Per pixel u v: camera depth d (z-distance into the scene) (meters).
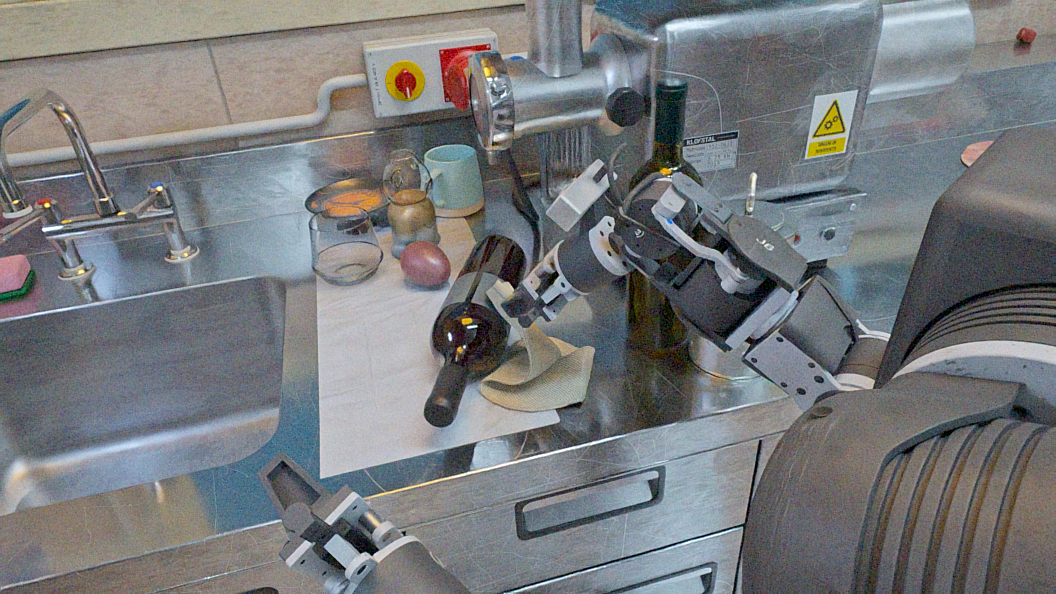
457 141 1.164
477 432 0.666
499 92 0.700
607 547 0.765
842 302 0.543
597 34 0.813
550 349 0.735
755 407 0.681
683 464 0.727
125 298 0.936
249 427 1.059
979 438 0.175
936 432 0.180
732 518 0.802
